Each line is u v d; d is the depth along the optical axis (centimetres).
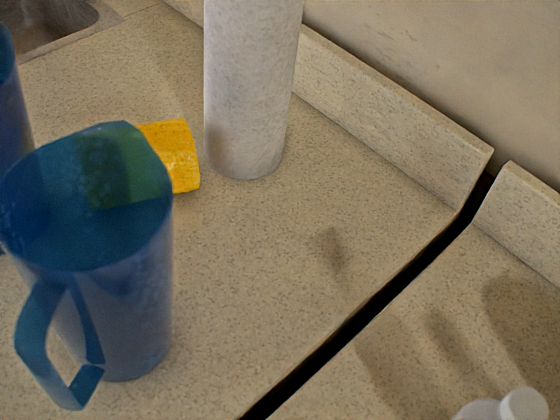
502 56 57.1
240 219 63.0
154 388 49.2
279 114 61.2
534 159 60.5
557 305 59.8
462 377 53.0
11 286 54.0
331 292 58.0
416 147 66.8
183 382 49.9
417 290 59.3
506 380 53.2
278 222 63.3
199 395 49.2
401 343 54.9
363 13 68.0
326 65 71.0
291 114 75.8
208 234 61.2
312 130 74.1
